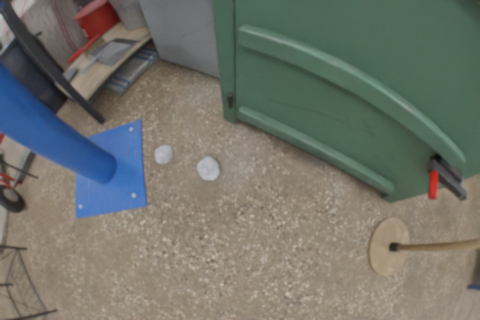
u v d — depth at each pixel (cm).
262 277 55.9
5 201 40.1
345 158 55.5
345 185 69.5
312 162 73.3
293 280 55.2
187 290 53.1
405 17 15.6
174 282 54.0
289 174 71.2
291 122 57.3
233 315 49.6
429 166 29.8
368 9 18.8
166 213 64.3
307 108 48.0
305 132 57.9
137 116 81.1
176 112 81.9
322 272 55.9
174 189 68.0
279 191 68.6
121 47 74.8
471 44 8.8
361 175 55.3
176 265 56.7
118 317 44.4
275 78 44.5
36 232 53.3
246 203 66.6
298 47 30.7
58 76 44.6
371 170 53.9
